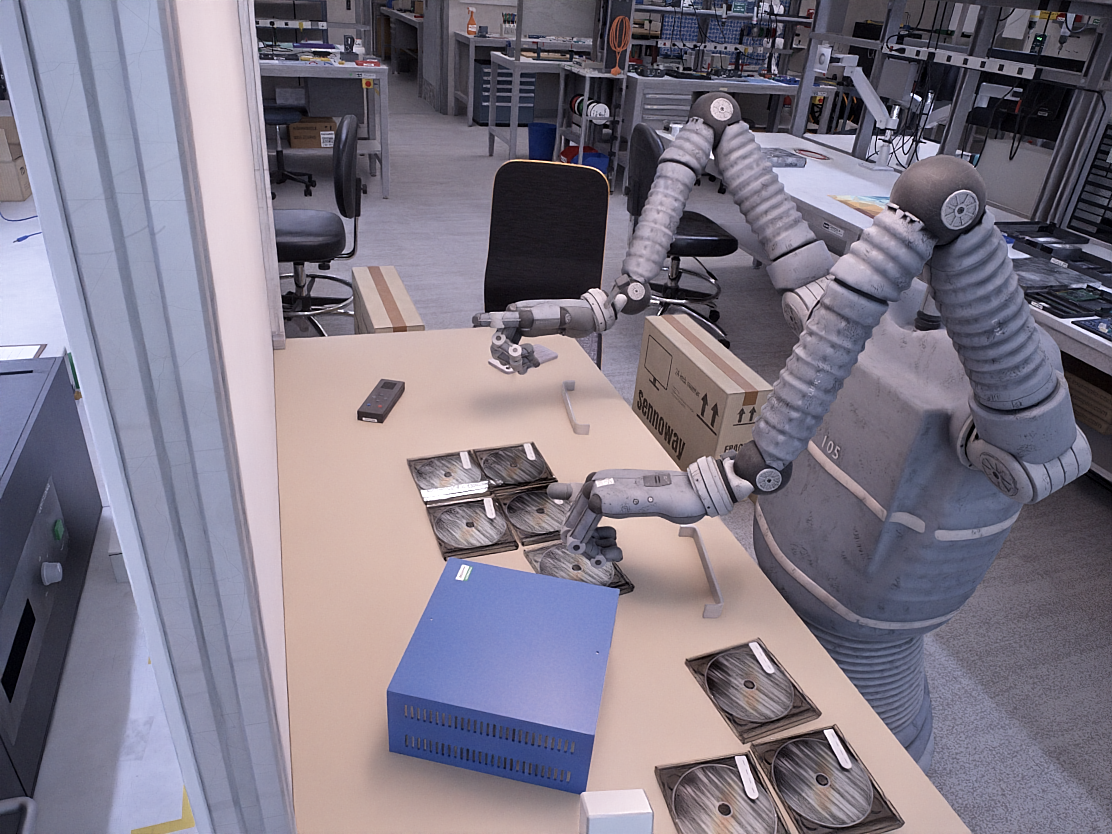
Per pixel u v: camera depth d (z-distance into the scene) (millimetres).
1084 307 2188
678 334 2801
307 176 6138
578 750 862
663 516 1109
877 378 1311
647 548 1301
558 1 6152
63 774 756
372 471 1436
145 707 832
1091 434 2699
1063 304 2203
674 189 1572
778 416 1055
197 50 579
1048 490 1106
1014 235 2881
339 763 911
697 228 3689
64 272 195
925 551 1304
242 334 810
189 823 724
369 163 6297
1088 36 7736
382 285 3003
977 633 2203
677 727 992
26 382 920
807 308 1571
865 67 9930
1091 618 2290
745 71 6984
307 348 1859
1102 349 2002
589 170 2421
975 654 2130
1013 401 1053
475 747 895
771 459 1071
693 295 3817
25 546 778
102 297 201
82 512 998
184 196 195
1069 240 2833
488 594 1023
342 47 6277
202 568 260
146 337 216
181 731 284
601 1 6219
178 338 212
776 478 1080
